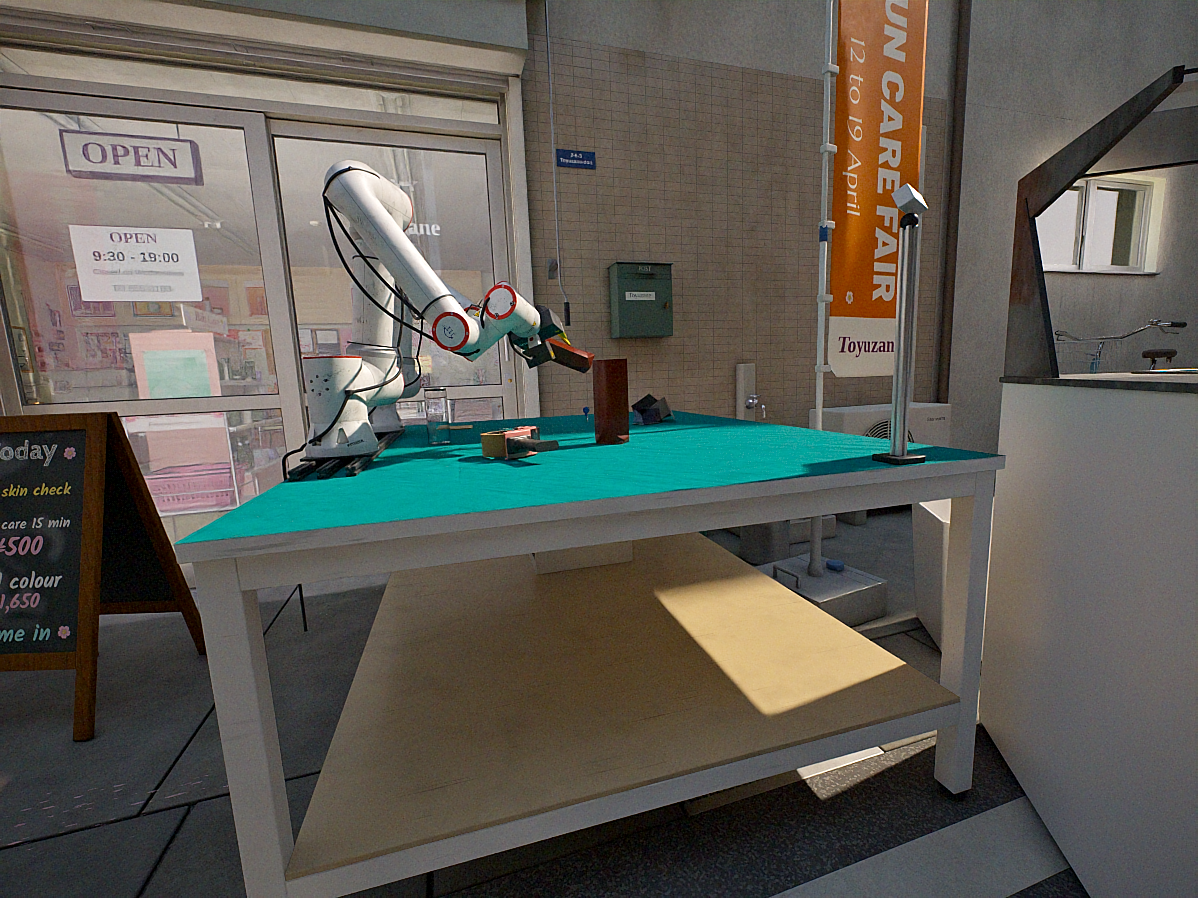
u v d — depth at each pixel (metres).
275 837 0.677
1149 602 0.702
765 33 2.748
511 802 0.789
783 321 3.011
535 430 1.183
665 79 2.617
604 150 2.569
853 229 1.747
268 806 0.669
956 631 0.991
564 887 0.892
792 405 3.106
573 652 1.210
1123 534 0.753
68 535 1.363
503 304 1.118
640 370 2.779
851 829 0.981
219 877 0.936
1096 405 0.815
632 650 1.208
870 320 1.850
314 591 2.226
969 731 1.012
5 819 1.083
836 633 1.248
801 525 2.574
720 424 1.665
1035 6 3.277
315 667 1.622
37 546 1.362
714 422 1.738
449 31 2.034
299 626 1.905
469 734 0.944
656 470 0.922
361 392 1.128
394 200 1.164
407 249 1.043
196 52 1.988
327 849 0.721
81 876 0.950
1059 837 0.909
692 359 2.864
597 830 1.002
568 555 1.720
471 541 0.696
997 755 1.150
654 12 2.557
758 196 2.859
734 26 2.691
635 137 2.608
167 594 1.640
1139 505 0.722
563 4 2.424
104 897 0.908
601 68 2.514
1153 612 0.695
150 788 1.152
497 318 1.120
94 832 1.044
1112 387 0.771
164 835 1.030
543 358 1.249
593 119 2.534
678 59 2.624
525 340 1.304
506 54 2.158
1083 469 0.847
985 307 3.477
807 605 1.401
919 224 3.131
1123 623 0.752
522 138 2.366
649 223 2.689
